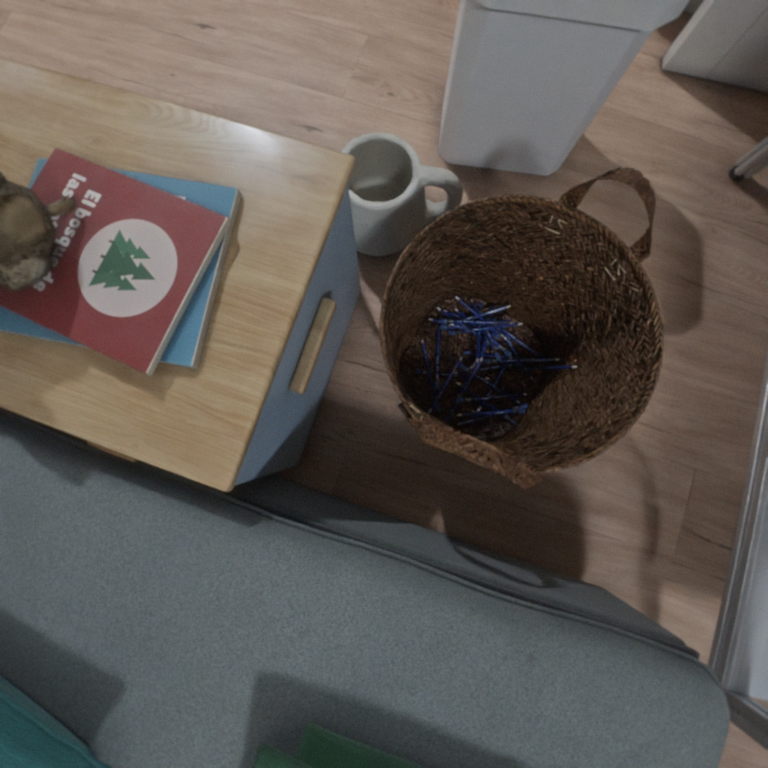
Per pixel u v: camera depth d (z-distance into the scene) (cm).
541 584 64.1
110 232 46.1
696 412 90.8
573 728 44.1
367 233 84.1
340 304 76.0
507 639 46.2
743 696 61.5
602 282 67.7
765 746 53.7
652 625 60.2
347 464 89.2
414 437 89.9
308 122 99.5
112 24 103.3
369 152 84.1
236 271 48.3
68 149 50.3
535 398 89.5
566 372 81.1
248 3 104.1
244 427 46.0
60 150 47.5
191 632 45.2
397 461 89.3
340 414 90.5
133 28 103.1
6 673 43.7
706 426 90.4
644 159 98.7
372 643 45.5
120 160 50.1
